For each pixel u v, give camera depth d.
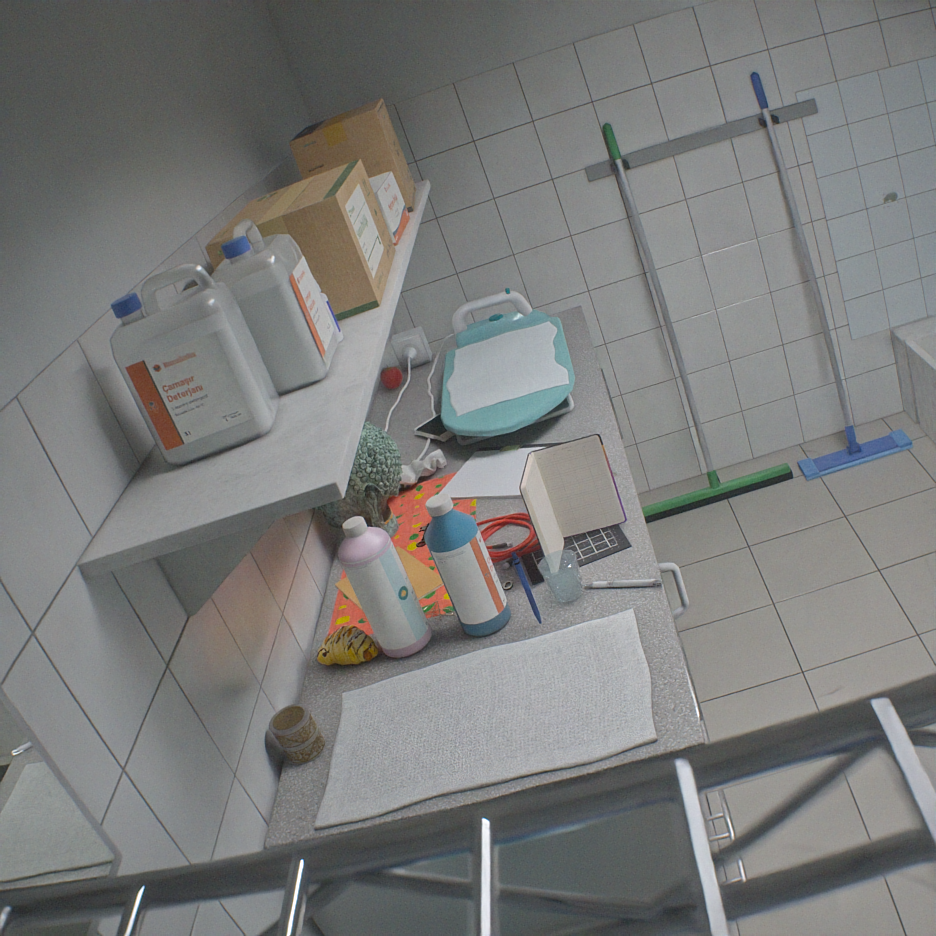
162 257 1.642
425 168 3.181
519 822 0.118
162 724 1.197
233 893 0.124
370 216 1.840
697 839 0.104
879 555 2.871
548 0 2.943
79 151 1.425
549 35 2.992
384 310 1.628
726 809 1.610
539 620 1.569
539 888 1.352
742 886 0.127
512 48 3.012
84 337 1.293
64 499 1.136
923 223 3.222
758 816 2.196
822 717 0.114
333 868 0.122
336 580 1.937
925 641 2.484
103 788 1.026
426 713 1.470
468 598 1.566
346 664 1.657
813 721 0.114
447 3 2.951
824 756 0.114
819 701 2.448
